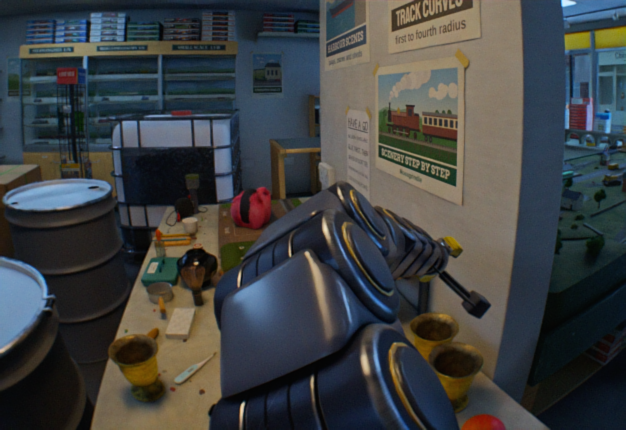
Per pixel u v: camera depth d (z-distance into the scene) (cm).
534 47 53.5
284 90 455.2
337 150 141.1
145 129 239.6
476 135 63.6
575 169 205.3
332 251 11.0
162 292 82.9
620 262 70.1
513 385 57.2
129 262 230.8
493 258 58.1
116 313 138.1
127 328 64.1
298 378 7.8
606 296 67.6
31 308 54.5
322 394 6.9
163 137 242.1
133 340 49.5
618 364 118.2
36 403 36.7
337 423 6.2
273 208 156.6
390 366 7.6
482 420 38.2
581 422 90.7
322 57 159.1
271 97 449.0
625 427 77.8
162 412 42.0
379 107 102.9
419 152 82.5
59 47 312.0
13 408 29.4
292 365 7.9
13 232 111.0
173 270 91.8
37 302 57.8
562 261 72.0
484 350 57.9
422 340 55.7
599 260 70.0
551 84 55.4
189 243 116.1
